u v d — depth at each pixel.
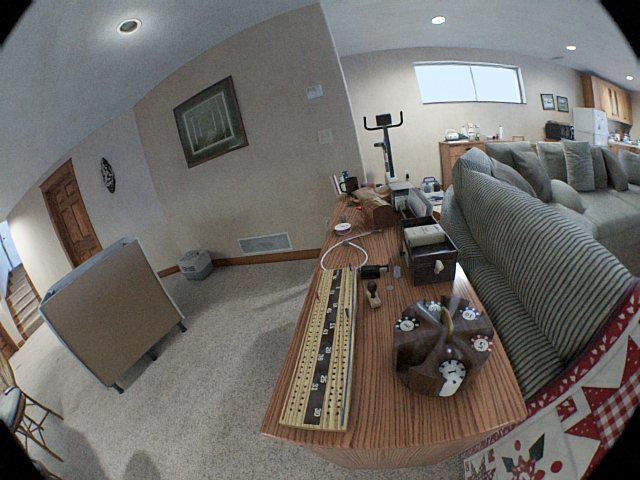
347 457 0.305
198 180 2.034
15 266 1.792
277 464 0.554
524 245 0.308
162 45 1.016
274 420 0.251
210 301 1.835
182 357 1.215
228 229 2.223
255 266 2.289
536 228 0.287
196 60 1.463
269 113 1.634
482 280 0.452
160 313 1.259
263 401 0.881
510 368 0.205
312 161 1.759
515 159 1.094
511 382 0.184
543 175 0.986
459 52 2.045
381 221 0.769
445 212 0.859
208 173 1.978
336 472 0.496
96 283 0.858
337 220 0.961
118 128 1.771
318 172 1.792
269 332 1.363
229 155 1.859
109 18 0.416
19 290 1.512
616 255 0.598
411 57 2.296
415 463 0.358
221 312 1.656
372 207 0.767
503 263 0.388
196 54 1.412
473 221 0.558
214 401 0.886
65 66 0.461
